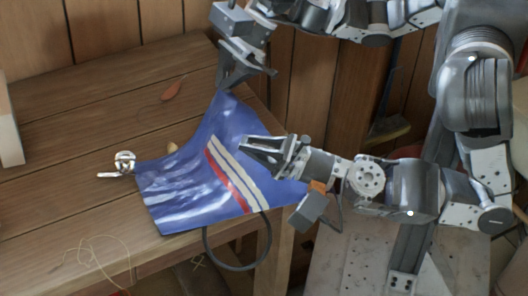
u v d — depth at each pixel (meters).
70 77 1.548
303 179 1.116
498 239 2.135
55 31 1.501
